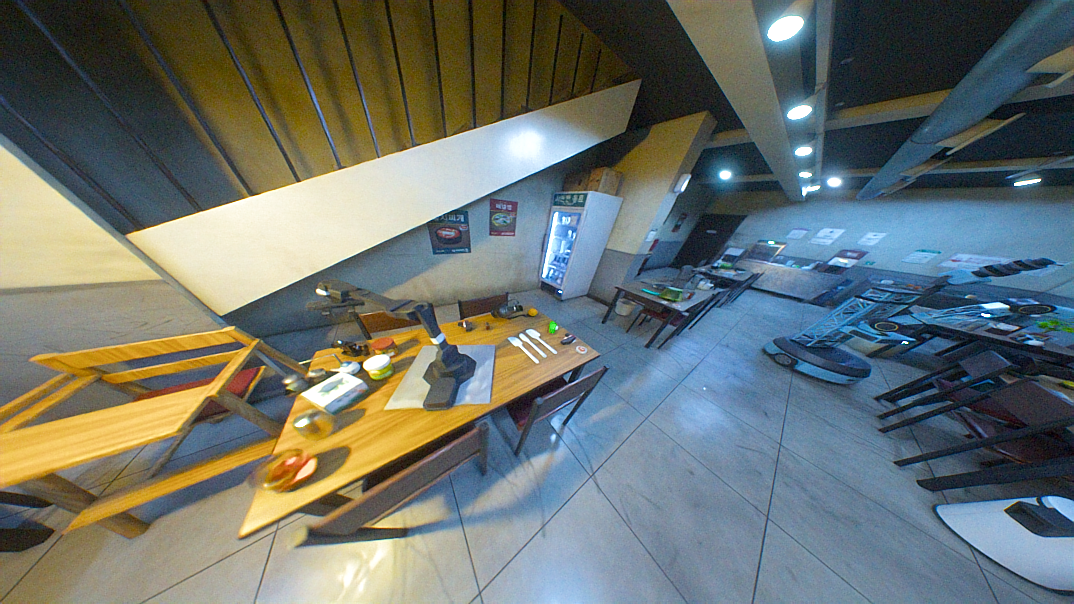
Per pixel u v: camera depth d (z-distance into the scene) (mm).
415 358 887
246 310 1552
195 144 1062
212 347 931
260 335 1691
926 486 1077
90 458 471
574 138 1343
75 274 649
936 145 1390
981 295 2930
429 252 2055
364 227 1011
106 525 653
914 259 3285
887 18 856
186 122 1016
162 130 996
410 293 2201
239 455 762
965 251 2977
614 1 894
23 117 516
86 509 607
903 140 1798
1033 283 2704
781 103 1170
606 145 2381
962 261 3007
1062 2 578
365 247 1062
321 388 638
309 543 353
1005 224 2743
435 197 1103
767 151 1817
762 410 1467
